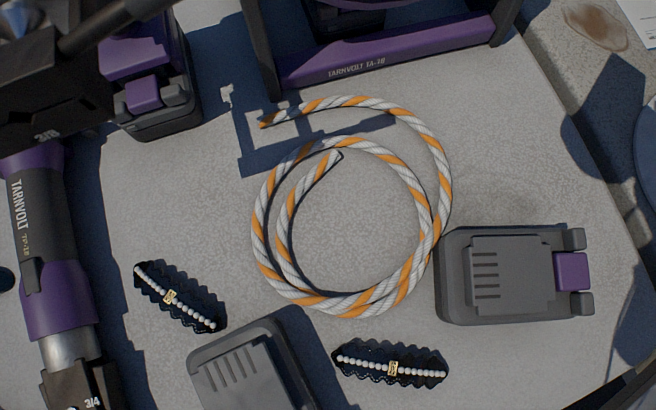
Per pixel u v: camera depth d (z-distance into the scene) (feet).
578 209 1.109
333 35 1.179
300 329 1.020
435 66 1.241
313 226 1.096
